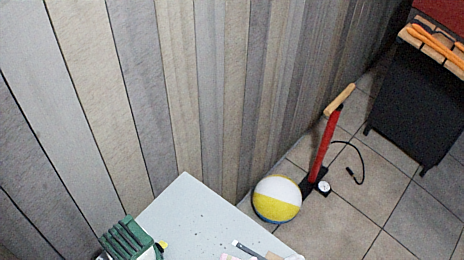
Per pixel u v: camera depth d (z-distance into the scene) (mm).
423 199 1787
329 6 1086
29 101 506
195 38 724
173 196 829
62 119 594
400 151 1899
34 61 459
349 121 1970
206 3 656
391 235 1712
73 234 851
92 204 841
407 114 1600
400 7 1797
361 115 1991
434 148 1622
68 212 783
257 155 1532
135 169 896
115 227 639
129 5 521
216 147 1175
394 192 1799
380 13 1572
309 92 1530
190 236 793
